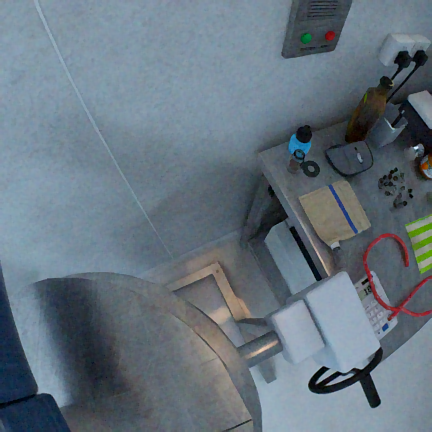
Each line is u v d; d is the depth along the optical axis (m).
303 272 0.993
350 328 0.385
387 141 0.656
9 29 0.189
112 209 0.665
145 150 0.527
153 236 0.952
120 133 0.450
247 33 0.364
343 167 0.641
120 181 0.579
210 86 0.447
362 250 0.590
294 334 0.399
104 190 0.578
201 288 1.297
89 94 0.344
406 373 1.128
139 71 0.352
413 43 0.454
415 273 0.570
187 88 0.428
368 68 0.568
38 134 0.353
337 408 1.092
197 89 0.440
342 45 0.459
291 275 1.059
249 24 0.348
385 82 0.481
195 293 1.289
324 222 0.605
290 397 1.124
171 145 0.552
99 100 0.363
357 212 0.616
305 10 0.332
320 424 1.067
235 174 0.812
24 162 0.382
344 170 0.641
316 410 1.095
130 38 0.294
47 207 0.520
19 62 0.235
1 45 0.200
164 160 0.588
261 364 1.138
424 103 0.624
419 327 0.526
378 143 0.666
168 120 0.480
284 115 0.632
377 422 1.044
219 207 0.993
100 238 0.773
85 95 0.341
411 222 0.609
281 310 0.413
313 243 0.595
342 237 0.583
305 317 0.407
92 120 0.390
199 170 0.697
